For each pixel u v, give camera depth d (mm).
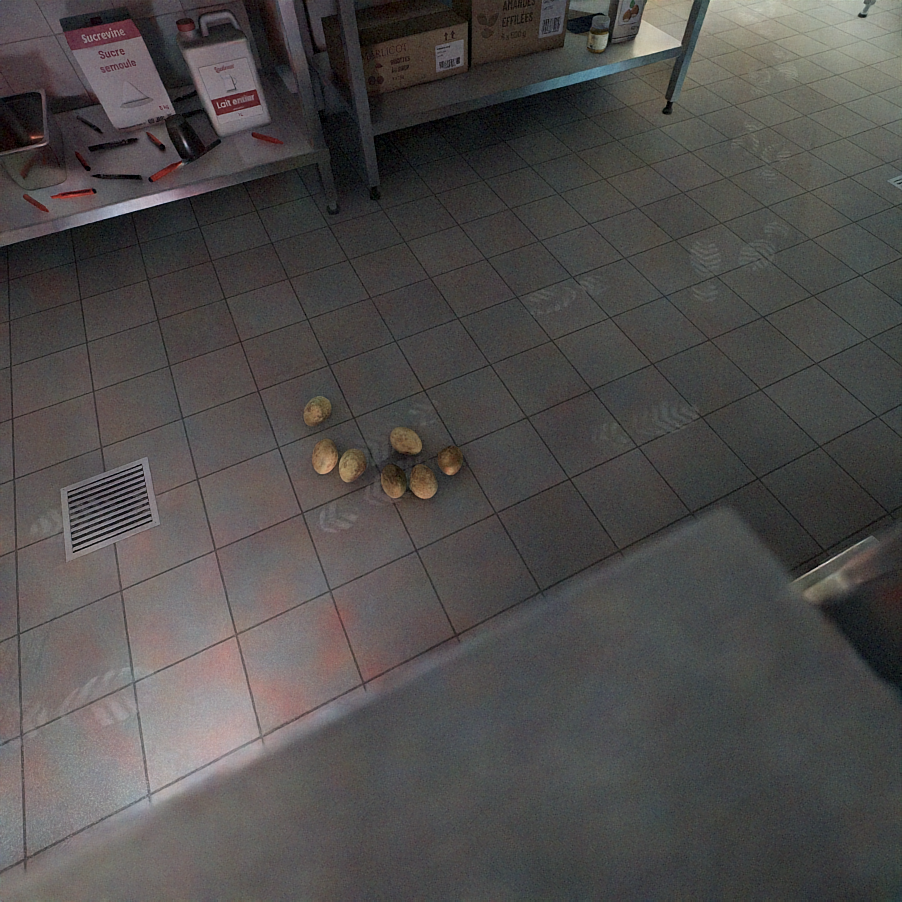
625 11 1836
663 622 197
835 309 1487
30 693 968
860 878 156
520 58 1861
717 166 1889
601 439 1257
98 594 1067
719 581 205
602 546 1110
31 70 1642
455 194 1814
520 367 1384
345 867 159
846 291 1527
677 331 1448
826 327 1449
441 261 1621
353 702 185
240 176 1527
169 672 985
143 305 1530
